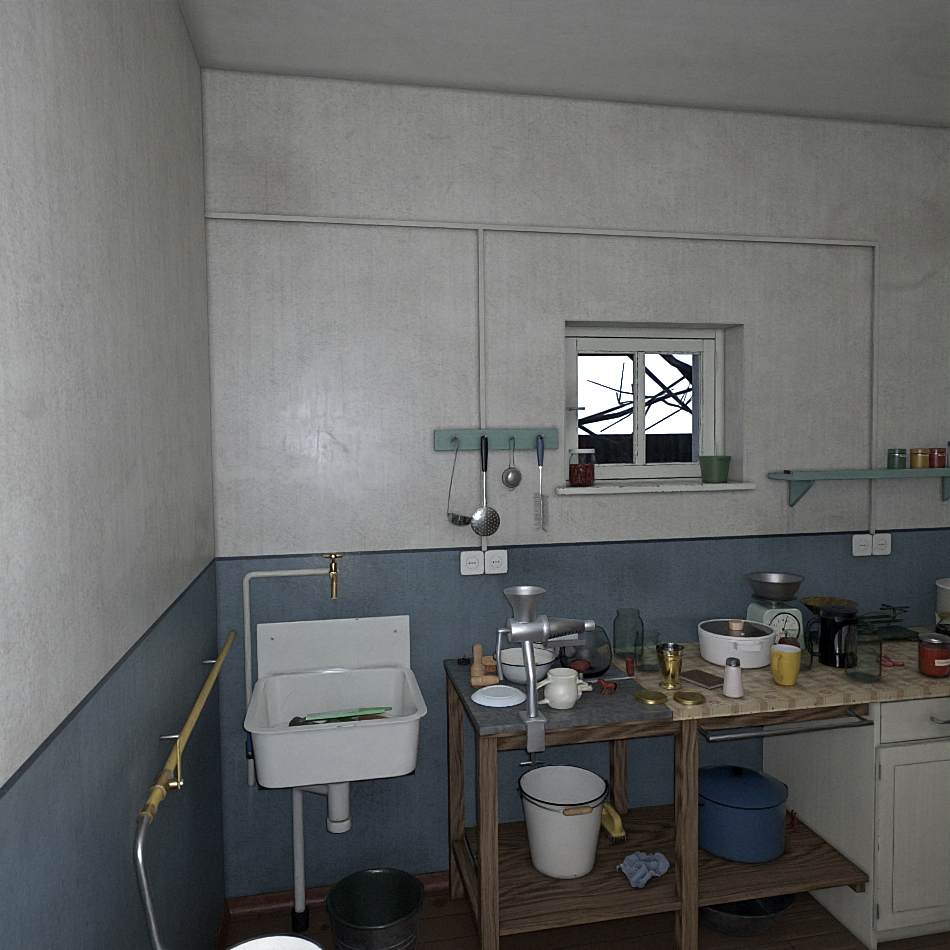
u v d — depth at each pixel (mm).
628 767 2753
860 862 2314
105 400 1257
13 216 897
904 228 2875
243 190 2399
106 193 1290
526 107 2566
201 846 2074
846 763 2367
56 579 1013
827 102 2659
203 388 2279
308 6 2030
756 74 2445
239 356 2420
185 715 1887
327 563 2505
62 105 1077
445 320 2545
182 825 1820
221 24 2113
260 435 2444
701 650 2541
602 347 2801
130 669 1378
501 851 2435
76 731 1079
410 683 2330
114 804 1259
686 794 2141
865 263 2849
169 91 1856
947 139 2894
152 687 1545
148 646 1518
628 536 2711
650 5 2045
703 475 2809
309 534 2489
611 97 2599
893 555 2932
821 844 2453
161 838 1596
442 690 2602
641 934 2367
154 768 1547
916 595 2961
